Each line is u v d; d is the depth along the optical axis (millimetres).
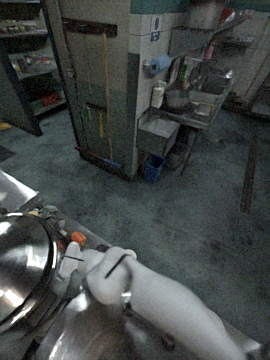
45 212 1046
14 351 651
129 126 1705
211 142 3131
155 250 1712
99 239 963
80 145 2445
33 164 2524
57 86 3714
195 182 2399
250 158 2843
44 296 565
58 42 1522
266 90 3369
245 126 3611
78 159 2643
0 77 2406
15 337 586
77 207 2032
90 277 325
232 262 1660
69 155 2703
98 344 394
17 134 3055
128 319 426
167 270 1586
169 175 2476
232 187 2360
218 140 3188
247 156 2874
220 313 1381
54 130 3199
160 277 277
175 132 1810
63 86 1830
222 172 2568
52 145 2869
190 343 212
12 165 2490
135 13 1081
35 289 539
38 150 2760
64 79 1771
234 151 2961
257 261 1678
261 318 1374
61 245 716
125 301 453
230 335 705
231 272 1597
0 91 2668
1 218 673
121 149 2016
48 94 3670
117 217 1960
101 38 1293
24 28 2974
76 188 2236
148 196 2191
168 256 1676
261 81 3521
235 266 1635
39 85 3585
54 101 3566
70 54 1534
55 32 1474
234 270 1610
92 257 391
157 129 1966
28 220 674
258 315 1386
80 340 398
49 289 584
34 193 1036
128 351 387
